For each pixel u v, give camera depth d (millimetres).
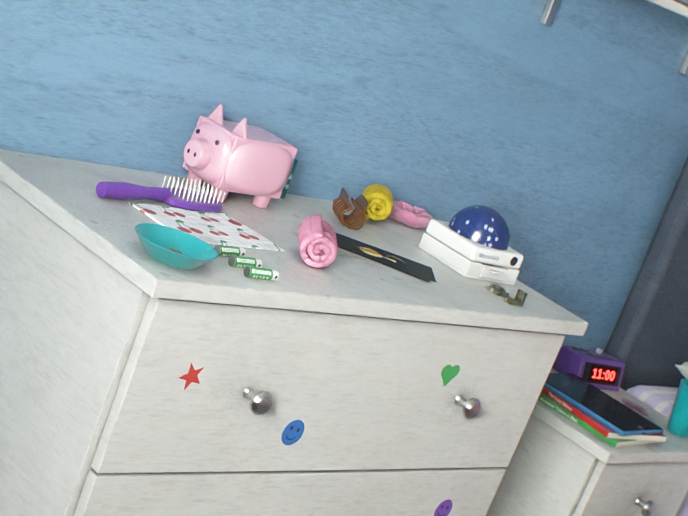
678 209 3152
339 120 2502
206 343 1907
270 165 2266
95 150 2233
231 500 2078
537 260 3012
